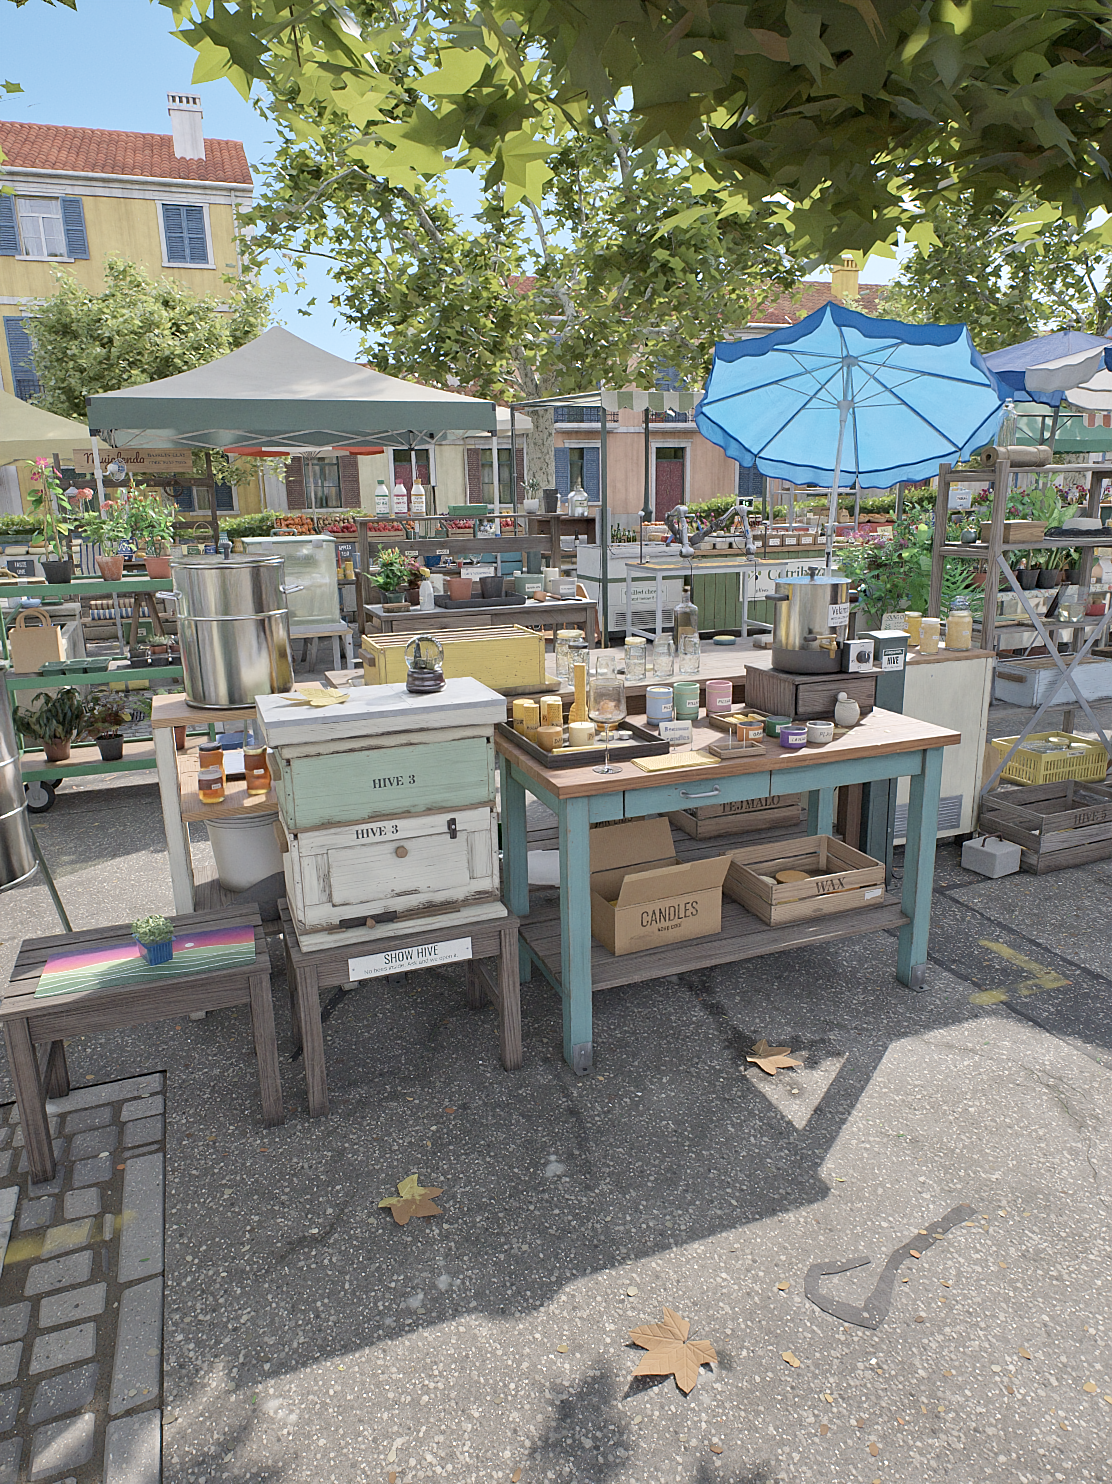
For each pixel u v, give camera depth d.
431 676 2.427
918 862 2.802
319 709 2.279
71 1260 1.935
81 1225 2.027
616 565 9.011
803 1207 2.033
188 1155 2.231
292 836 2.267
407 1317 1.782
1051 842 3.685
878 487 6.175
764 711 2.994
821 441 6.106
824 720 2.882
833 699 2.887
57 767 4.709
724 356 5.143
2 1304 1.841
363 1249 1.944
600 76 1.734
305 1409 1.608
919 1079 2.459
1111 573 6.792
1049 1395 1.608
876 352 5.359
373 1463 1.517
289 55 3.669
